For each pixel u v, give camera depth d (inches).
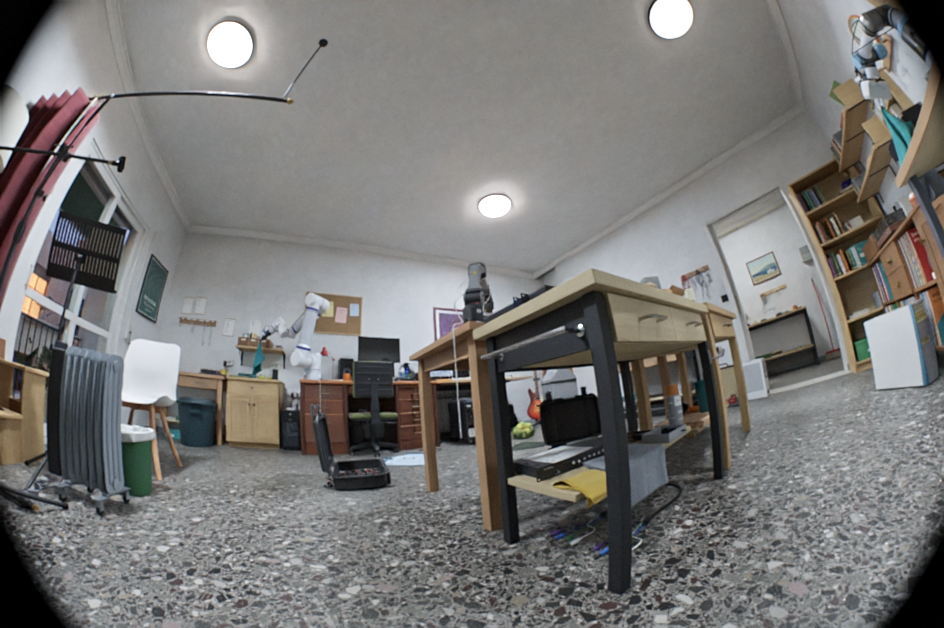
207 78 46.35
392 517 38.43
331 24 47.11
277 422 94.88
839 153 37.55
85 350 17.07
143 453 24.30
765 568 9.41
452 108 82.37
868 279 40.19
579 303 25.07
